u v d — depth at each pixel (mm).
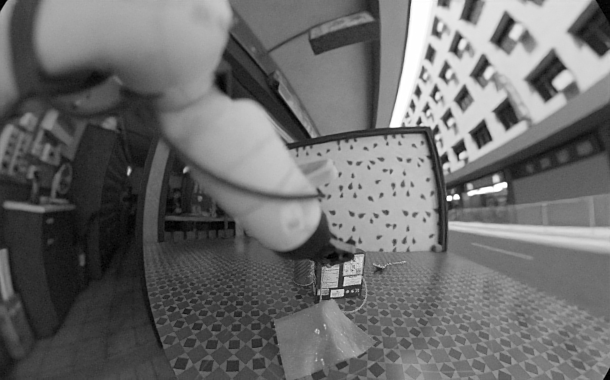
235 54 690
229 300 220
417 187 569
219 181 52
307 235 101
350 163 770
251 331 148
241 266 421
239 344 116
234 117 50
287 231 88
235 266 412
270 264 477
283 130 1912
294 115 1711
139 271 321
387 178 657
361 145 750
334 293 259
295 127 1832
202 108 70
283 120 1665
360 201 714
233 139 52
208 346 95
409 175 597
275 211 79
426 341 83
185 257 381
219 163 54
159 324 89
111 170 632
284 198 72
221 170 56
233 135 52
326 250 138
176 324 107
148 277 182
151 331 297
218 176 52
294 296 273
